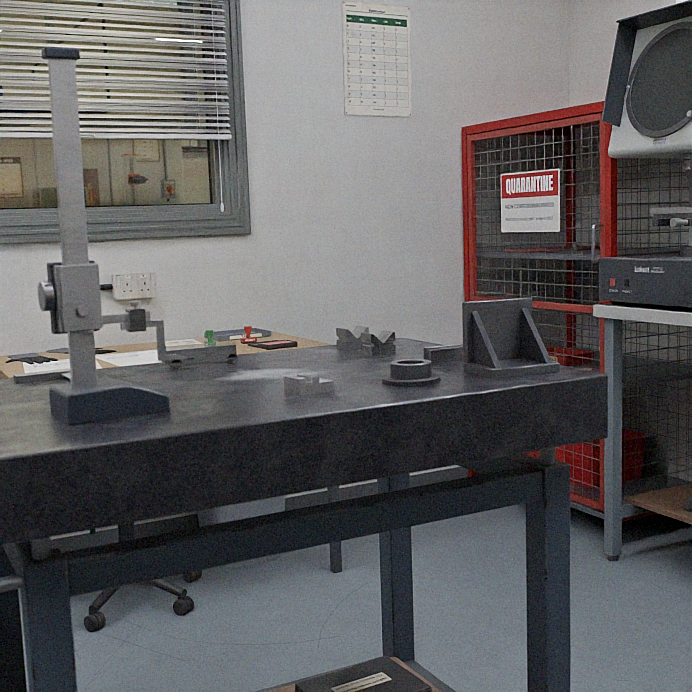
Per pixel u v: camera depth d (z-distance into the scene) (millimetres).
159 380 1511
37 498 1052
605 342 3035
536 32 3940
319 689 1695
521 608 2764
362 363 1615
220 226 3369
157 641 2629
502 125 3560
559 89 4024
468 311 1472
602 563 3095
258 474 1174
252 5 3362
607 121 2907
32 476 1047
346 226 3622
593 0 3867
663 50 2806
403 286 3766
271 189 3466
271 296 3508
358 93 3585
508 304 1497
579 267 4091
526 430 1362
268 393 1361
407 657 1935
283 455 1187
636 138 2863
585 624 2640
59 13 3003
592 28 3887
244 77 3375
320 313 3609
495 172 3649
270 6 3393
